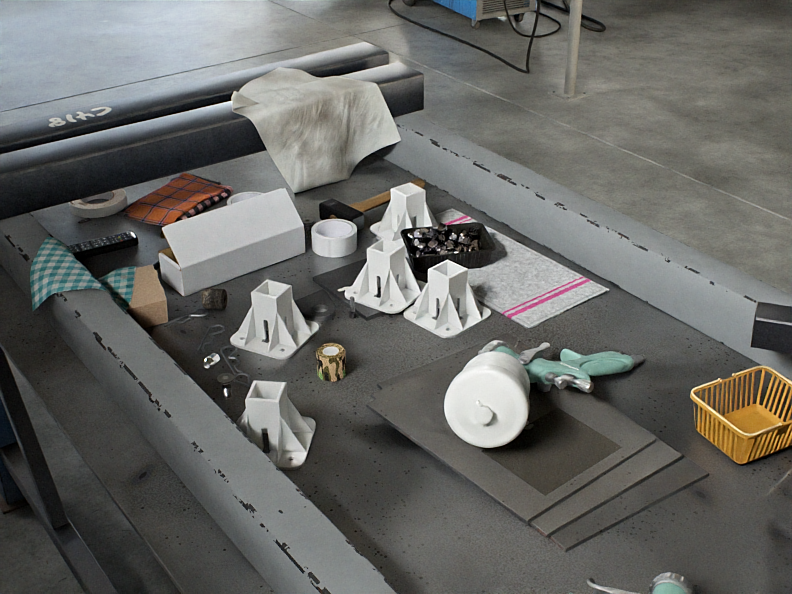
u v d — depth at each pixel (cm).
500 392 161.6
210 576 150.1
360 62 280.8
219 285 221.3
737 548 153.7
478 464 166.9
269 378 192.0
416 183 256.5
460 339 202.4
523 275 222.7
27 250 210.3
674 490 163.5
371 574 133.9
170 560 152.9
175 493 165.4
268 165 274.8
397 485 166.4
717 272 199.6
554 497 160.1
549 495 160.5
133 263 230.0
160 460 172.3
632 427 174.6
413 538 156.2
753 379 179.5
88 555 247.4
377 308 210.1
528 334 203.7
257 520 143.3
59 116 246.2
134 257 232.3
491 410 162.1
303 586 136.3
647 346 199.6
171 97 256.4
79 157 225.9
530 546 154.5
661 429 177.9
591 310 211.1
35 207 224.8
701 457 171.5
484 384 161.9
